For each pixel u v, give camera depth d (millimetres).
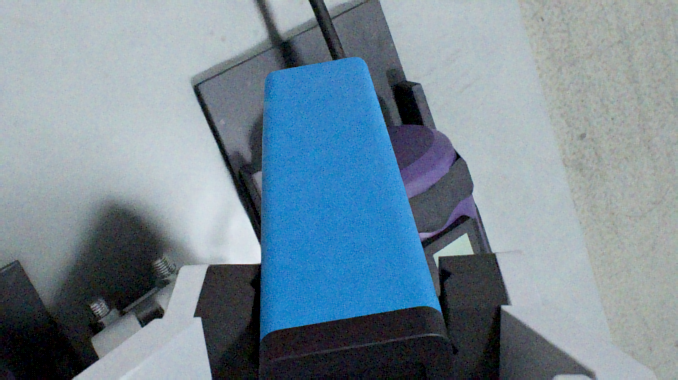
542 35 1665
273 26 438
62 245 409
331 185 149
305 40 439
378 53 461
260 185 421
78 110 401
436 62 489
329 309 119
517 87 520
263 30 436
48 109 394
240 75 426
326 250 132
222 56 428
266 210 147
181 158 429
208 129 432
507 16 506
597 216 1829
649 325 1974
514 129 525
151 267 432
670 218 1938
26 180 396
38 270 406
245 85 429
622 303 1917
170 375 121
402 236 132
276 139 170
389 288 120
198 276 136
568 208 559
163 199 428
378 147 159
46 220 403
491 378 128
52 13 387
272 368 112
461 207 401
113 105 408
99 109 405
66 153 402
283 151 165
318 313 118
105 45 401
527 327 116
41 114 393
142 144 418
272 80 203
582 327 115
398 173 152
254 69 429
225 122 427
